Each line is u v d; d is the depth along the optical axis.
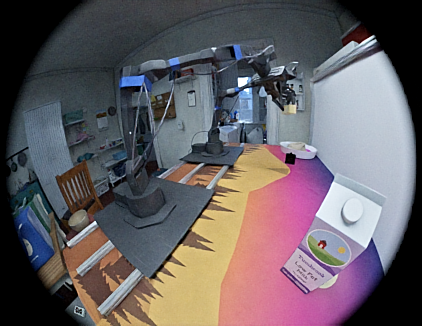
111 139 2.489
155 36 1.378
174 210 0.399
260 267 0.219
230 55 0.273
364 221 0.068
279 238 0.283
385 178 0.134
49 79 0.676
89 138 1.759
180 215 0.377
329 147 0.585
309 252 0.133
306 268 0.134
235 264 0.238
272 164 0.732
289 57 0.993
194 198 0.456
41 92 0.612
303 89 1.050
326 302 0.079
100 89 1.913
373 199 0.068
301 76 1.025
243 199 0.467
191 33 1.254
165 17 0.964
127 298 0.136
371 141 0.209
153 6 0.673
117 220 0.340
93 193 1.077
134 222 0.330
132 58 1.760
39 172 0.770
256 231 0.323
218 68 2.827
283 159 0.789
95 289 0.122
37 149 0.716
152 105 1.922
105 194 2.039
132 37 1.198
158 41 1.454
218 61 0.293
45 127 0.818
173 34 1.330
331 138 0.555
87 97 1.672
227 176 0.646
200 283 0.199
